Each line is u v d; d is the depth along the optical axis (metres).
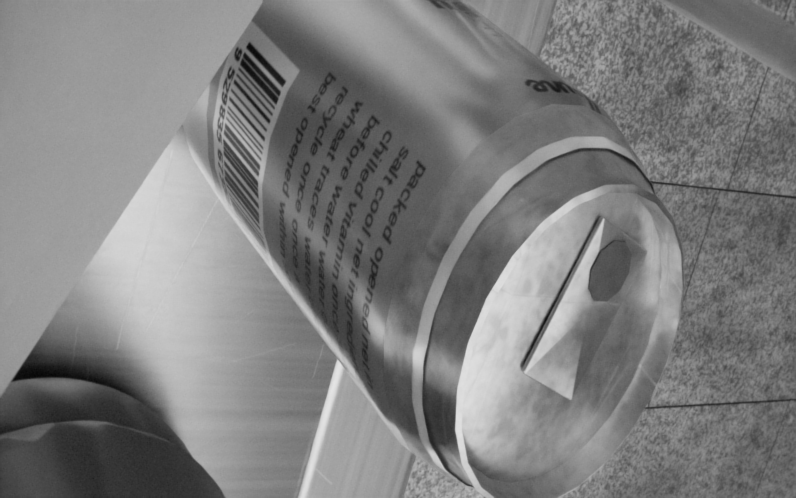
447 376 0.176
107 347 0.267
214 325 0.280
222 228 0.272
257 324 0.287
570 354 0.187
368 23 0.205
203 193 0.266
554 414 0.192
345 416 0.313
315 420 0.309
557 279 0.181
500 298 0.176
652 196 0.182
